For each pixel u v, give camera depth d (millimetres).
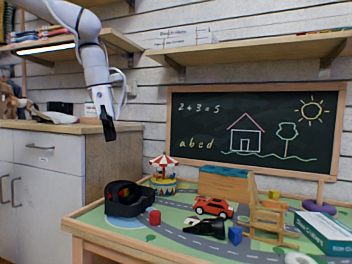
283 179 890
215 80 978
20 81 1556
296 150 855
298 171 855
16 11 1519
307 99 827
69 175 788
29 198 898
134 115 1169
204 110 998
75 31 561
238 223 633
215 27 961
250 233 559
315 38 631
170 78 1068
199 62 949
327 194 830
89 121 1006
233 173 809
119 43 1000
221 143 977
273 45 695
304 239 562
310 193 853
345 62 779
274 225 535
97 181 840
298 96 839
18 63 1551
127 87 1120
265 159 905
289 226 630
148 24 1097
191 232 568
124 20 1155
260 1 879
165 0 1050
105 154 874
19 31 1521
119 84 1196
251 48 734
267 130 894
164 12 1056
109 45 987
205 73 995
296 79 846
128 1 1096
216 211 672
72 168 779
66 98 1374
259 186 931
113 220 630
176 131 1063
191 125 1029
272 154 892
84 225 561
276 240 533
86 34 575
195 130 1023
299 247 500
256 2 885
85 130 754
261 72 897
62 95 1387
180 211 711
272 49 734
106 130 625
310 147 834
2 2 1411
